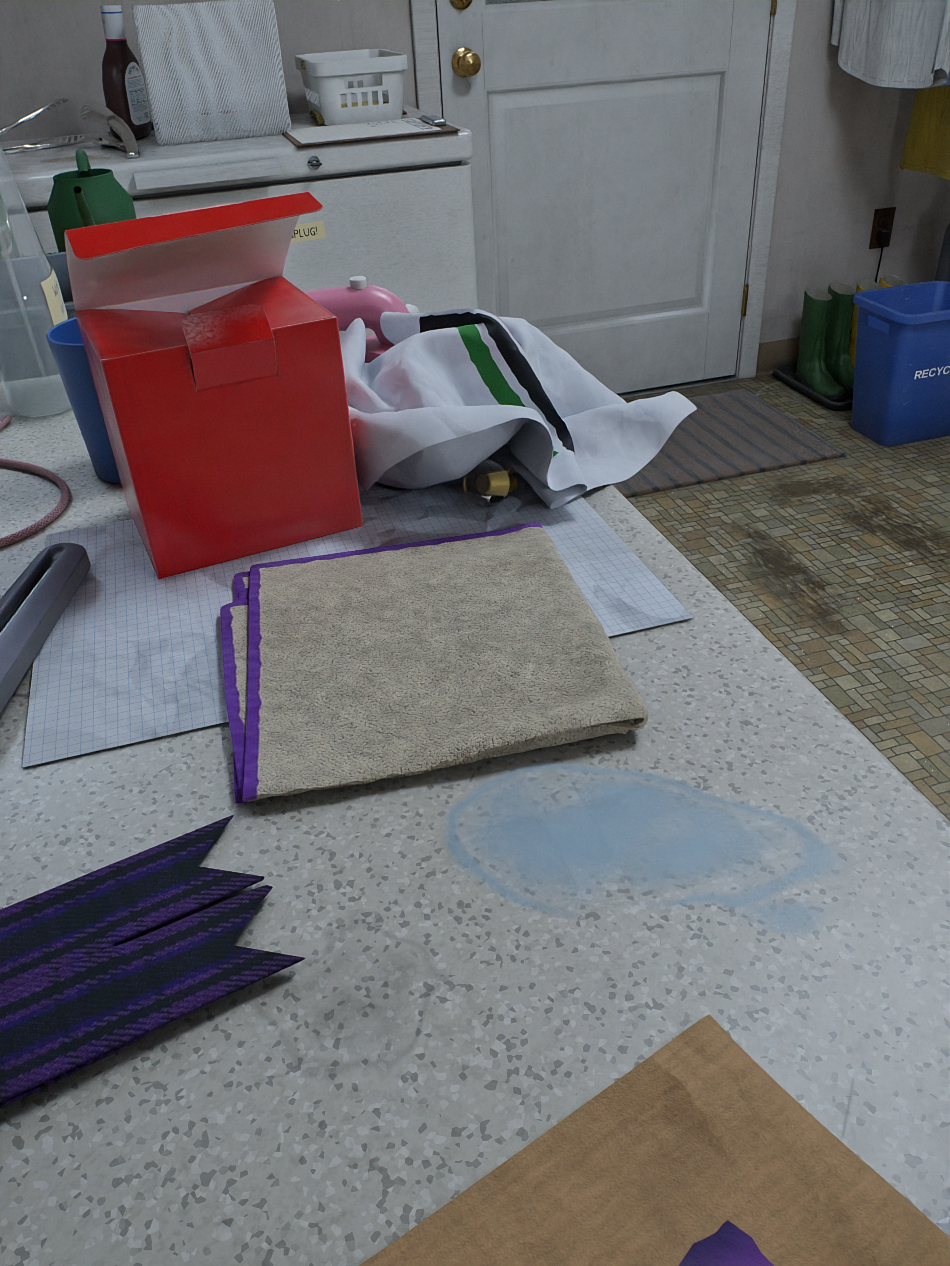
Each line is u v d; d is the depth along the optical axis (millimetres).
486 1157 260
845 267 3010
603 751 390
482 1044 287
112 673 447
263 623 461
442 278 2069
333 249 1973
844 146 2803
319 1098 275
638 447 612
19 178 1747
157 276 515
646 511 2392
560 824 357
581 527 540
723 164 2726
